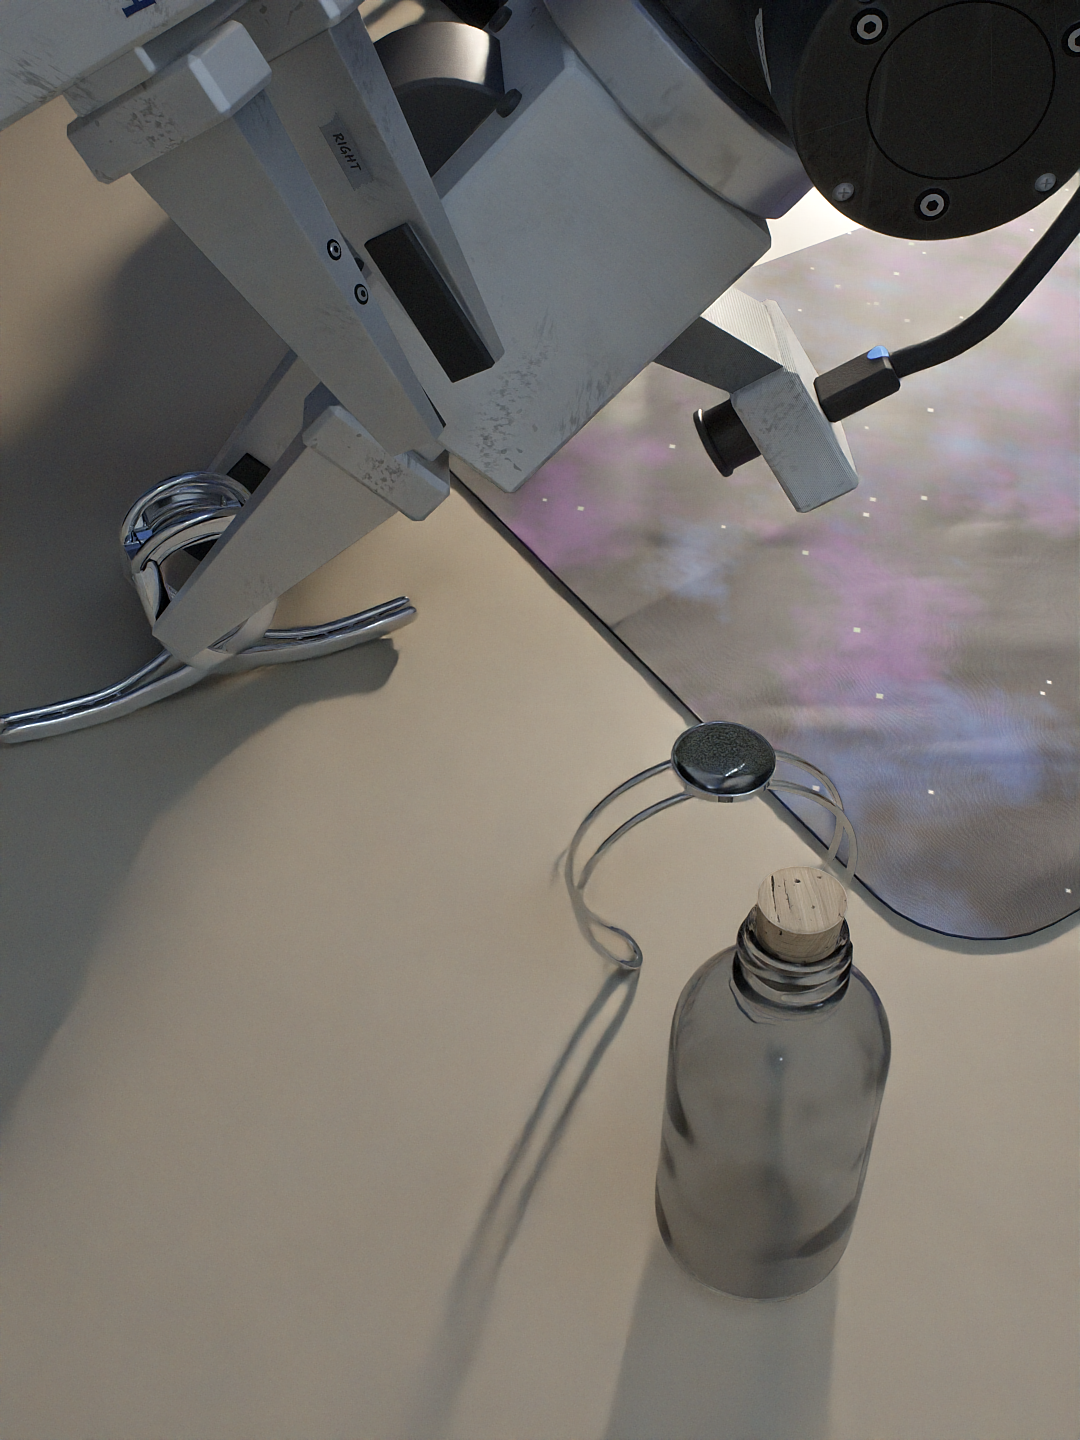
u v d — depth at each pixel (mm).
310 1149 438
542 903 486
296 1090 448
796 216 696
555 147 413
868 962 475
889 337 645
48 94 354
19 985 466
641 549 573
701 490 591
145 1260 418
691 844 499
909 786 512
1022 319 654
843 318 652
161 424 611
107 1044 456
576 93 407
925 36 350
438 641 547
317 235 367
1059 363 637
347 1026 460
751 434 475
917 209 373
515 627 552
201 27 355
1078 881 491
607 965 473
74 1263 418
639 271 431
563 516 582
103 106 355
